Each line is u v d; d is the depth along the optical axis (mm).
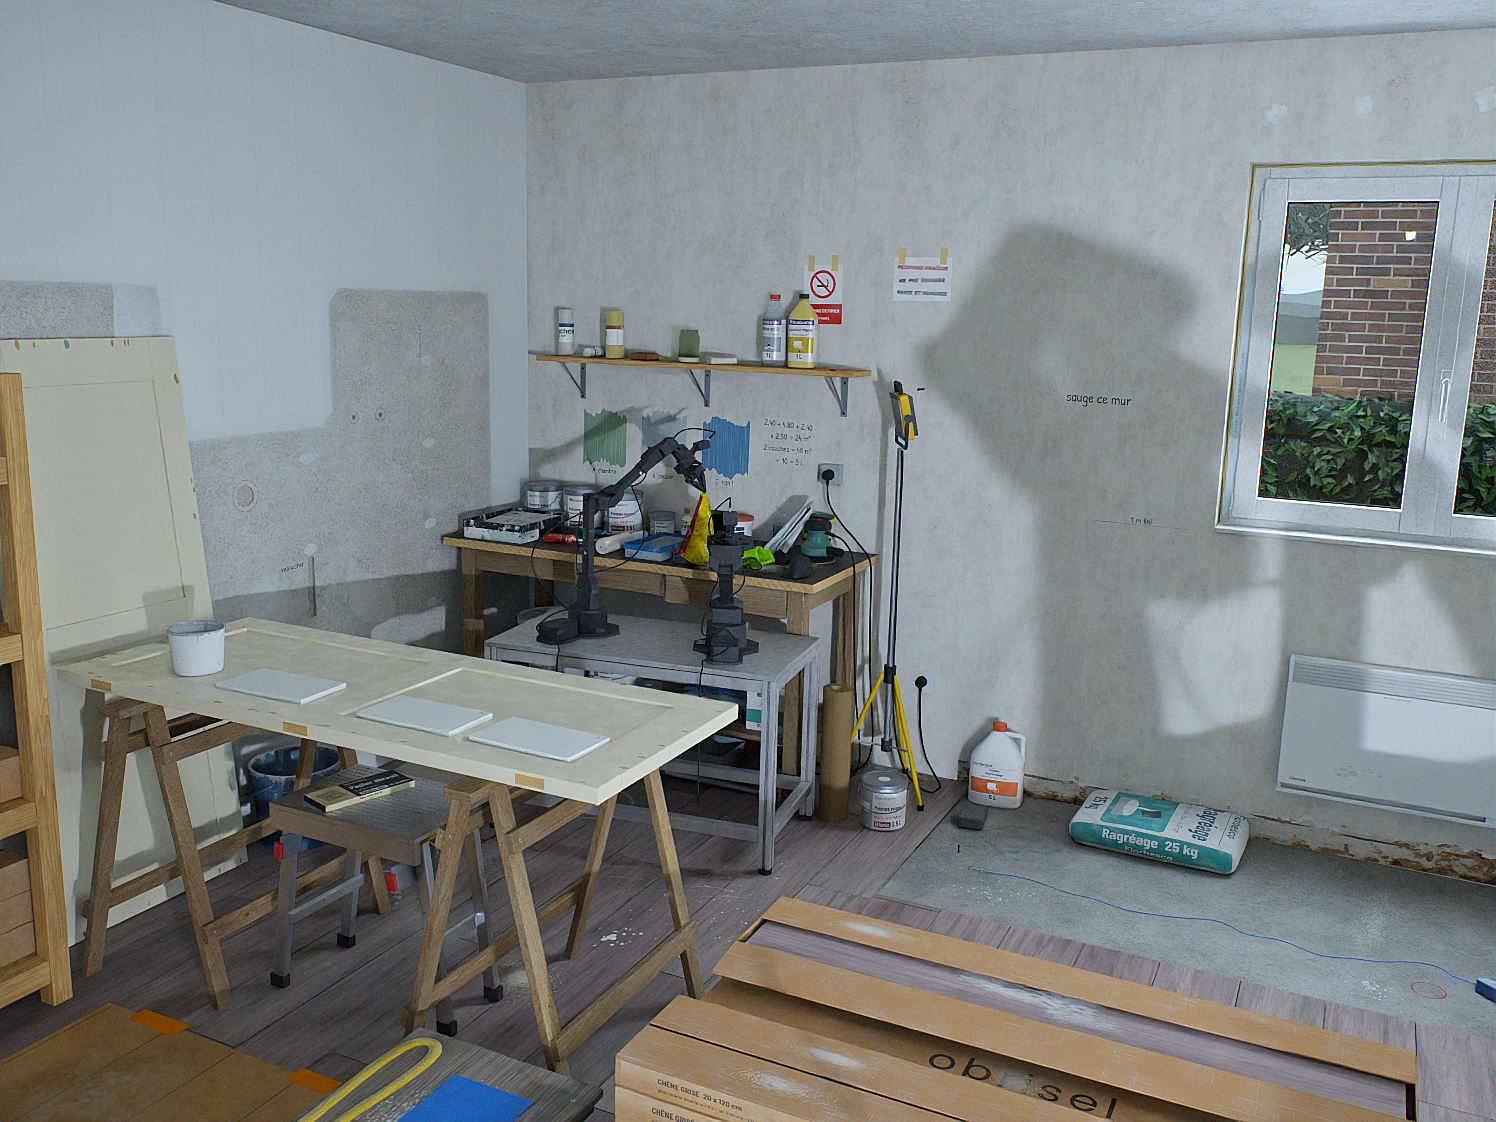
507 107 4921
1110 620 4343
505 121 4920
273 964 3285
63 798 3325
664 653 3949
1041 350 4298
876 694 4772
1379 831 4076
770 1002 2472
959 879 3901
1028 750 4546
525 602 5382
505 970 3286
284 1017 3049
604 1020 2767
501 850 2598
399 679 3113
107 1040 2933
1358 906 3793
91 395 3417
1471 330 3800
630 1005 3140
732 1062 2175
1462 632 3880
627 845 4049
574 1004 3138
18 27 3177
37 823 2980
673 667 3837
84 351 3391
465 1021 3052
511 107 4943
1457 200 3753
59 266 3342
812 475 4742
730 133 4664
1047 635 4448
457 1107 2345
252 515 4012
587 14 3739
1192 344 4086
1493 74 3618
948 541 4551
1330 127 3817
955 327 4415
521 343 5162
